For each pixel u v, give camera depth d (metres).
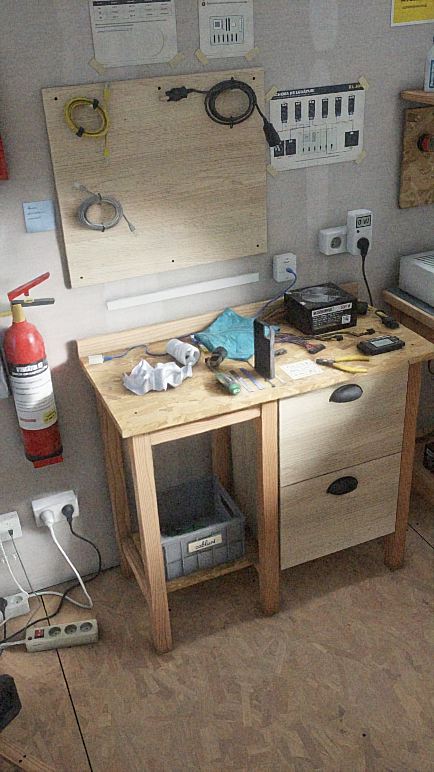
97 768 1.842
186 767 1.833
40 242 1.911
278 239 2.178
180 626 2.235
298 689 2.017
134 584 2.401
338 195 2.193
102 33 1.754
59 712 1.990
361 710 1.950
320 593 2.326
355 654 2.111
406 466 2.205
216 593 2.348
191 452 2.390
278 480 2.038
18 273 1.923
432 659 2.083
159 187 1.955
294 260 2.187
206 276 2.139
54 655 2.161
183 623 2.245
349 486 2.106
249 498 2.292
